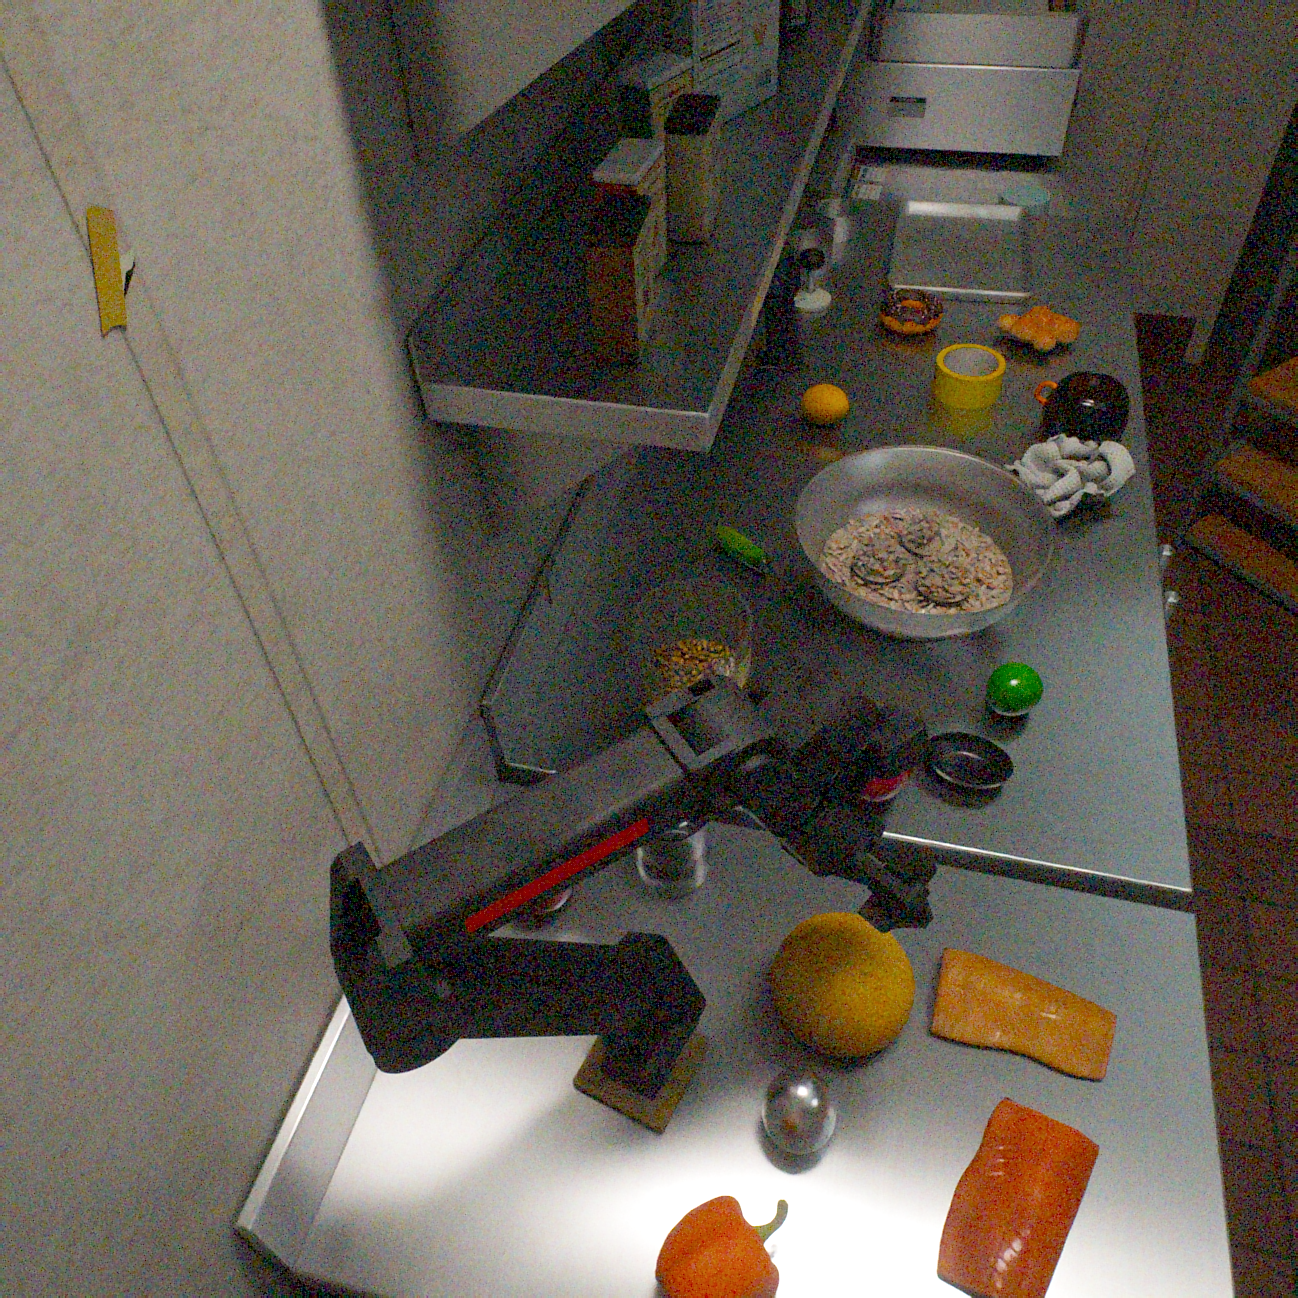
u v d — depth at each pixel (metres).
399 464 0.841
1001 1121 0.878
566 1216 0.850
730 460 1.516
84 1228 0.604
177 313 0.565
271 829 0.737
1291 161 2.831
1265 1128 1.734
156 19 0.518
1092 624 1.270
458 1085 0.925
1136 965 0.976
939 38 2.294
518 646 1.143
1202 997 0.953
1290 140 2.755
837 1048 0.902
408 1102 0.916
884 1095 0.905
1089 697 1.193
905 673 1.228
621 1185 0.864
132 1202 0.645
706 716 0.657
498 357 0.862
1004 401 1.589
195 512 0.605
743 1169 0.869
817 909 1.027
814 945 0.929
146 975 0.625
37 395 0.482
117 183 0.510
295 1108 0.817
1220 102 2.737
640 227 0.788
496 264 0.948
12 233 0.456
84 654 0.536
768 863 1.063
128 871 0.595
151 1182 0.661
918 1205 0.846
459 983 0.647
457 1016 0.633
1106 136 2.858
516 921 1.030
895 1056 0.927
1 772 0.495
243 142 0.596
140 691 0.582
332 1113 0.864
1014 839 1.071
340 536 0.768
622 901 1.041
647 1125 0.892
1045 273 1.845
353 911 0.655
